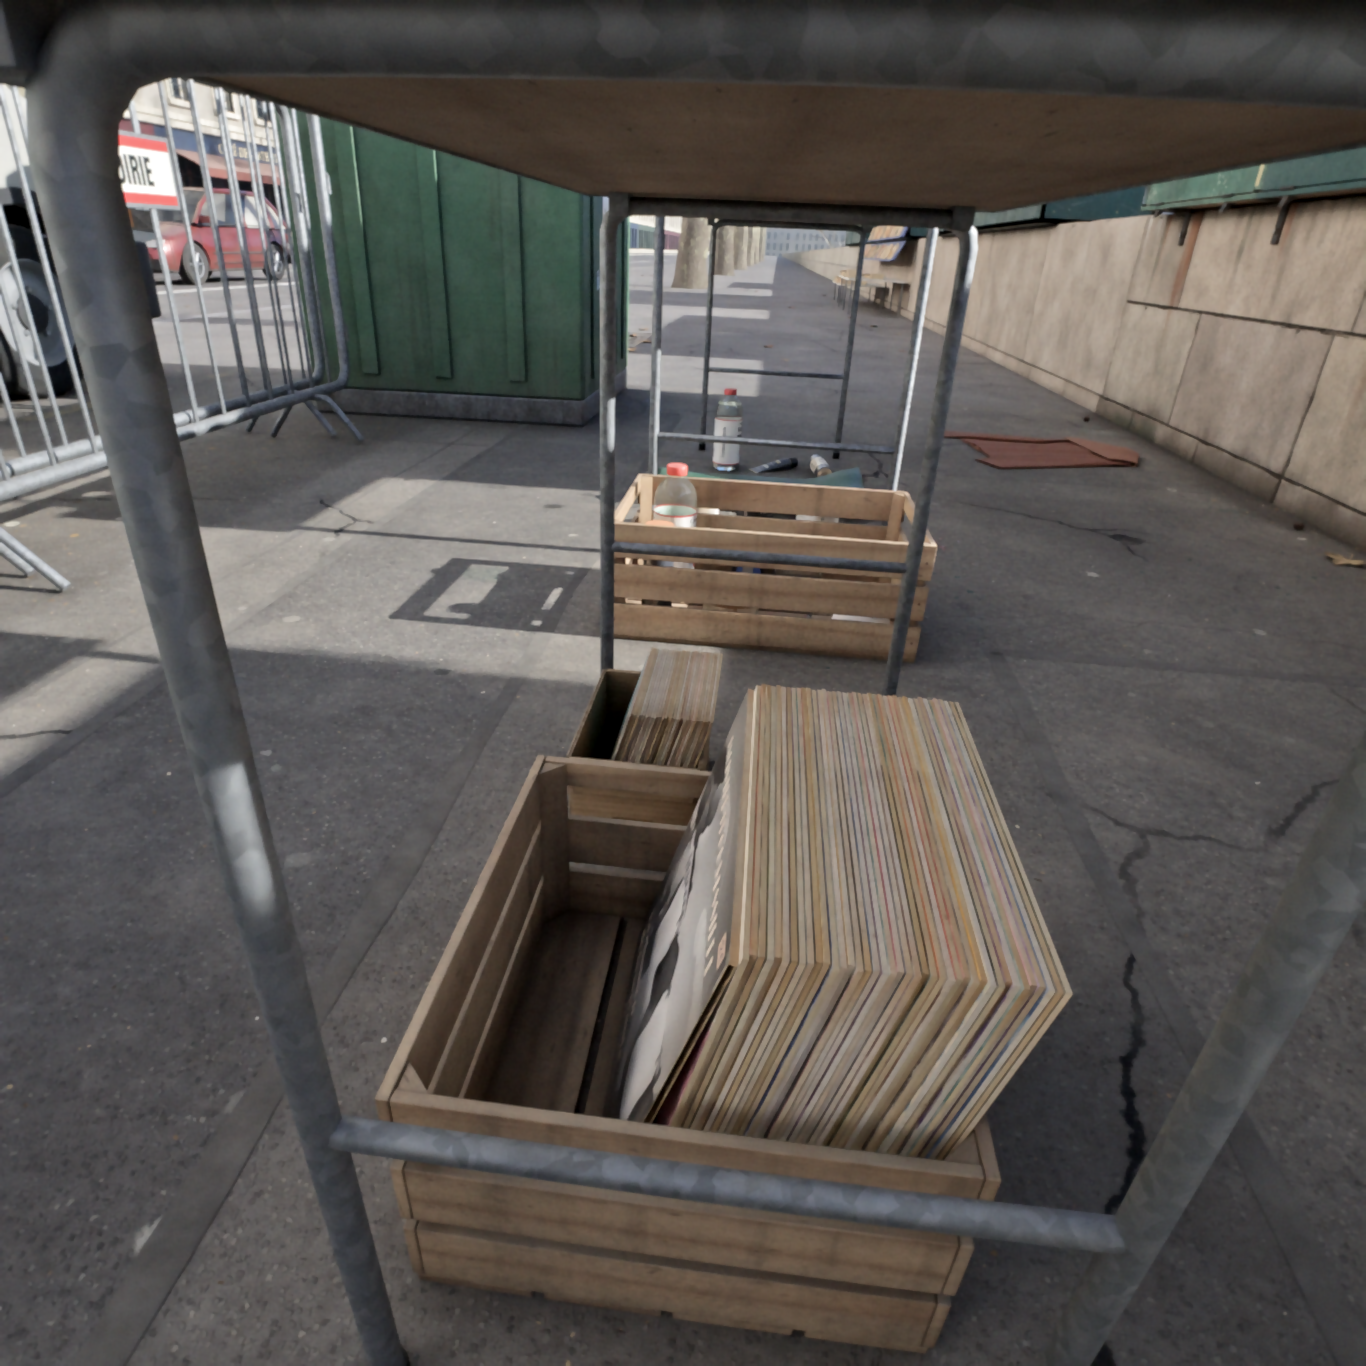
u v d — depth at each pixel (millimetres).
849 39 173
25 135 1796
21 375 3333
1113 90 176
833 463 2892
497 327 3162
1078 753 1237
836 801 565
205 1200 616
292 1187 628
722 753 732
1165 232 3556
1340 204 2431
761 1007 454
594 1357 538
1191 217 3336
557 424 3311
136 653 1413
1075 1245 362
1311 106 177
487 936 660
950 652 1538
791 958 437
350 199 2998
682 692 983
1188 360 3282
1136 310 3793
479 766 1148
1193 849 1040
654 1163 383
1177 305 3416
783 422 3555
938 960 440
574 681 1381
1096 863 1009
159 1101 686
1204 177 3037
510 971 746
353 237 3058
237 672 1365
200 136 2170
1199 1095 314
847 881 494
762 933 453
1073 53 170
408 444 2916
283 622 1547
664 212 976
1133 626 1684
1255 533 2334
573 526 2135
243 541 1944
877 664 1481
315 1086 372
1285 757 1248
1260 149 398
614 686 1147
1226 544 2225
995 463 2963
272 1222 605
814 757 614
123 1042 735
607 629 1240
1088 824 1080
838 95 327
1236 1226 625
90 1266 571
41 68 192
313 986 800
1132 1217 353
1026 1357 545
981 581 1886
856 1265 505
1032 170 547
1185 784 1172
